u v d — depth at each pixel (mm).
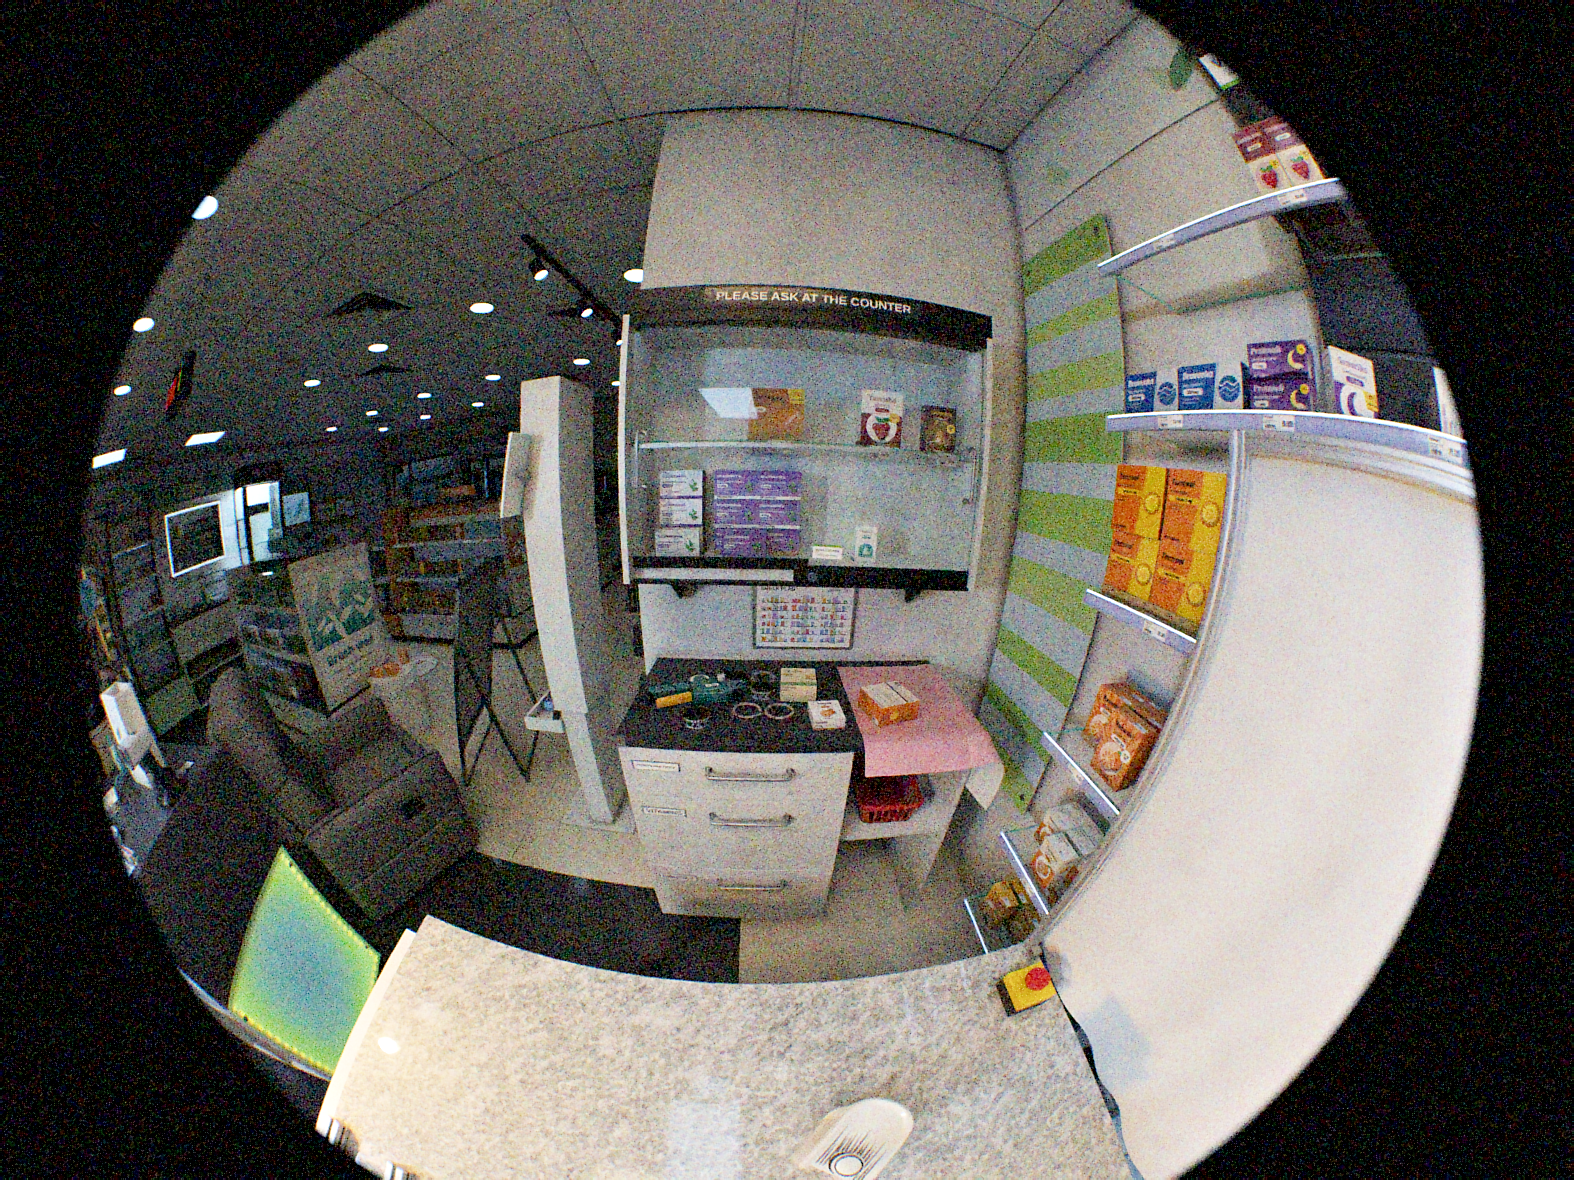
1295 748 156
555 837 1445
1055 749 657
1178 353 464
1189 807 278
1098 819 718
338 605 1547
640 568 974
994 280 927
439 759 1104
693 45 360
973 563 950
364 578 1769
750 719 969
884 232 883
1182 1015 140
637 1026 362
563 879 1245
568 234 1377
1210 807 247
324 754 967
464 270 1400
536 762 1901
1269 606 210
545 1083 226
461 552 3261
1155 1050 135
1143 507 476
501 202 946
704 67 465
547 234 1323
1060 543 945
